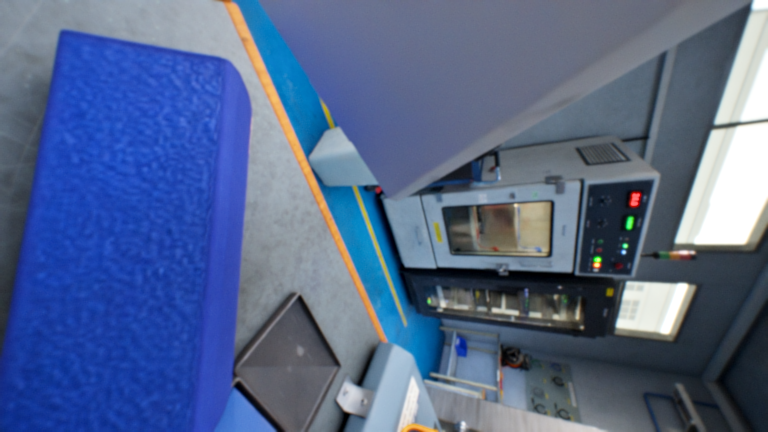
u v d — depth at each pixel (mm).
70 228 91
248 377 182
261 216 201
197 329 98
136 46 104
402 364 321
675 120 1764
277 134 219
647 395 2840
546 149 1978
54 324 87
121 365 91
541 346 3440
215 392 106
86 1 121
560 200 1572
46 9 110
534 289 1974
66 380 86
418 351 2936
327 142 1467
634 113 1818
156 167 100
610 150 1679
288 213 226
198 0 166
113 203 95
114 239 94
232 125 115
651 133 1824
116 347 91
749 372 2425
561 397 3017
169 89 105
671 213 2075
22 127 104
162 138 102
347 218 1782
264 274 201
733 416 2503
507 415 498
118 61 101
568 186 1513
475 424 500
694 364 2772
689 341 2643
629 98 1784
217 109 109
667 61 1608
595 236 1616
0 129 99
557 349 3367
